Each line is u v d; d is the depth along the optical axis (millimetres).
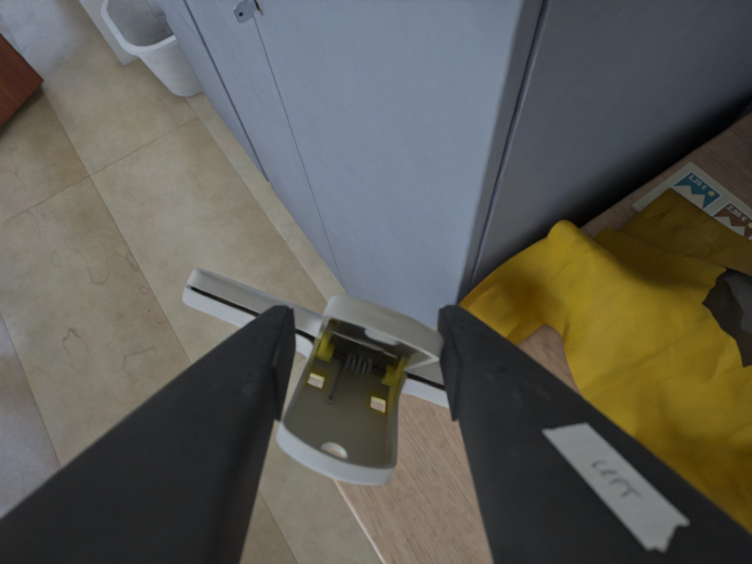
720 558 64
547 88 287
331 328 139
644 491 73
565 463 79
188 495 73
